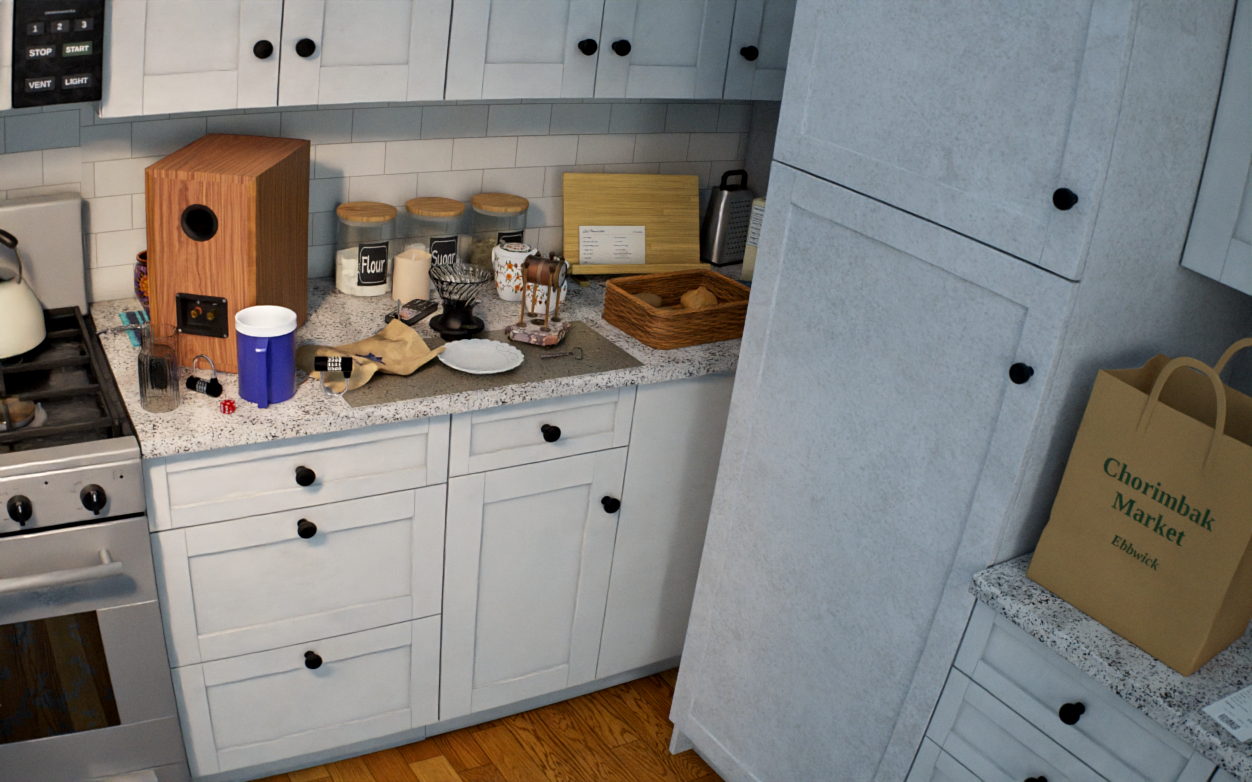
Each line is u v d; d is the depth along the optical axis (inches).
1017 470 57.17
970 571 60.82
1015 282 55.71
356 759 87.33
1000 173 55.74
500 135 94.78
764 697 79.37
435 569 80.20
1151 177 52.80
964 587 61.33
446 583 81.30
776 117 104.71
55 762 67.16
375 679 82.19
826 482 70.94
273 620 75.03
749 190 104.34
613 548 88.66
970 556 60.72
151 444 63.35
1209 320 62.85
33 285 76.16
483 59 77.14
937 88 58.39
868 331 65.96
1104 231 52.28
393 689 83.57
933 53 58.15
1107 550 54.17
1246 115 52.08
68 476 60.44
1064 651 53.72
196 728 74.96
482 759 89.39
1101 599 54.56
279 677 77.38
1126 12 46.86
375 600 78.97
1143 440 51.59
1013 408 56.93
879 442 66.39
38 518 60.36
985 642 60.22
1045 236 53.61
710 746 85.75
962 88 56.89
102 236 80.25
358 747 87.45
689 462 88.85
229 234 68.51
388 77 74.11
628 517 87.99
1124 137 50.11
